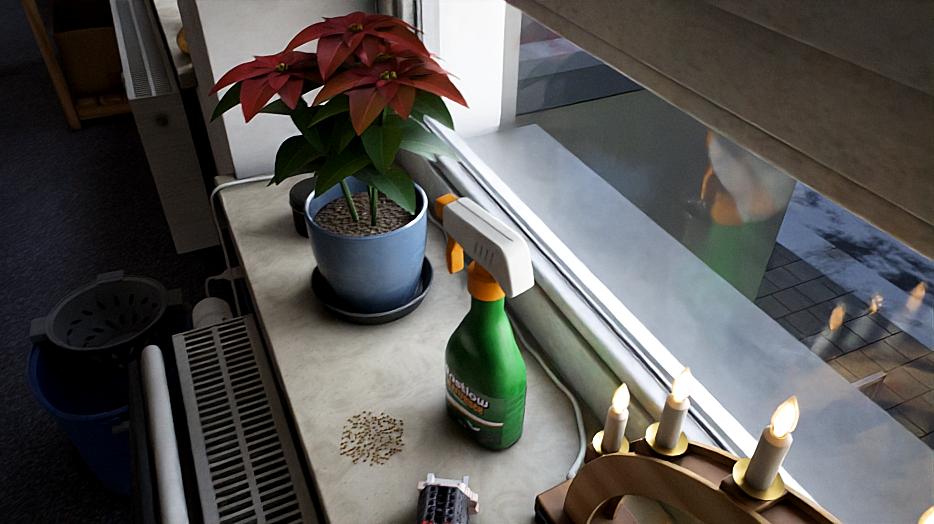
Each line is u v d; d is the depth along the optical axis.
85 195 2.129
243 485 0.690
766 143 0.383
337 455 0.612
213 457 0.712
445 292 0.791
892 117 0.307
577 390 0.667
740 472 0.356
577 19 0.508
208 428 0.746
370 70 0.590
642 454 0.421
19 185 2.172
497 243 0.494
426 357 0.708
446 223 0.533
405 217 0.737
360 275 0.700
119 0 1.909
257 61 0.625
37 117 2.550
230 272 1.068
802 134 0.353
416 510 0.569
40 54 3.037
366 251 0.680
